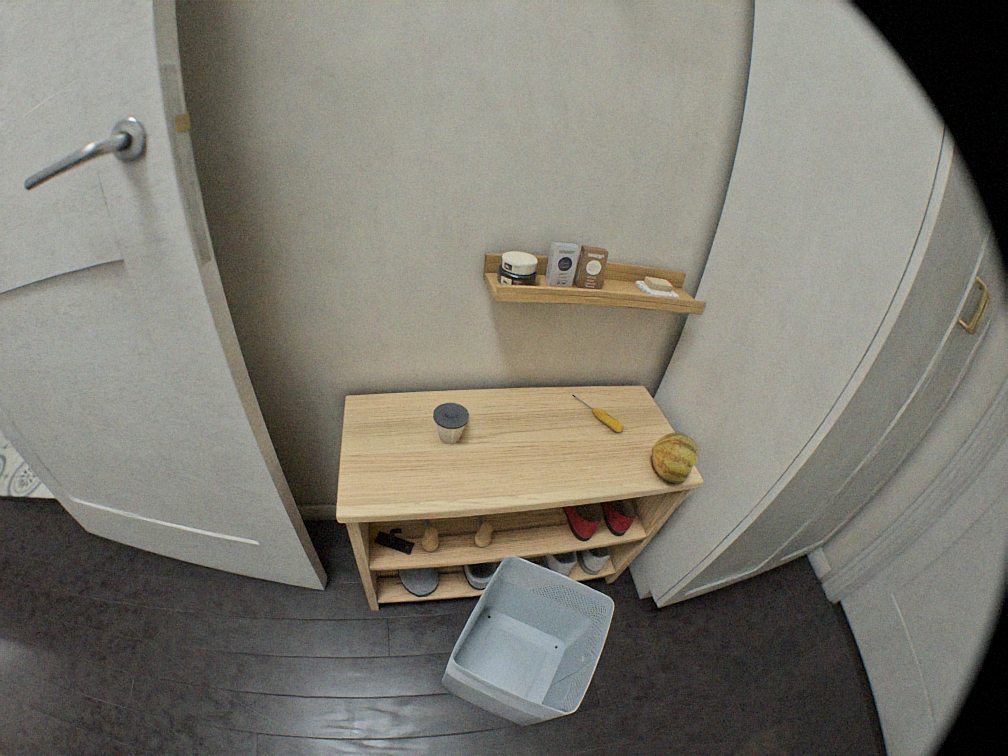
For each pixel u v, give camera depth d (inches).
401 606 38.45
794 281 16.22
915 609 17.41
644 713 28.33
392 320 28.67
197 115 16.55
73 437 26.64
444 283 26.77
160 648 33.17
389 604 38.61
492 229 24.00
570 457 27.57
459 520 33.85
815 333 15.32
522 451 28.05
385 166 20.67
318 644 35.32
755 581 36.42
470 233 24.17
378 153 20.04
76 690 27.48
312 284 26.06
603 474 26.37
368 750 27.97
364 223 23.28
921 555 18.29
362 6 13.18
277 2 12.29
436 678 33.03
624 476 26.17
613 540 31.72
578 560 38.59
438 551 31.75
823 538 32.82
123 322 17.81
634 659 32.59
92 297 16.65
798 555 33.64
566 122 18.56
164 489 29.82
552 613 32.28
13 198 11.47
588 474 26.42
